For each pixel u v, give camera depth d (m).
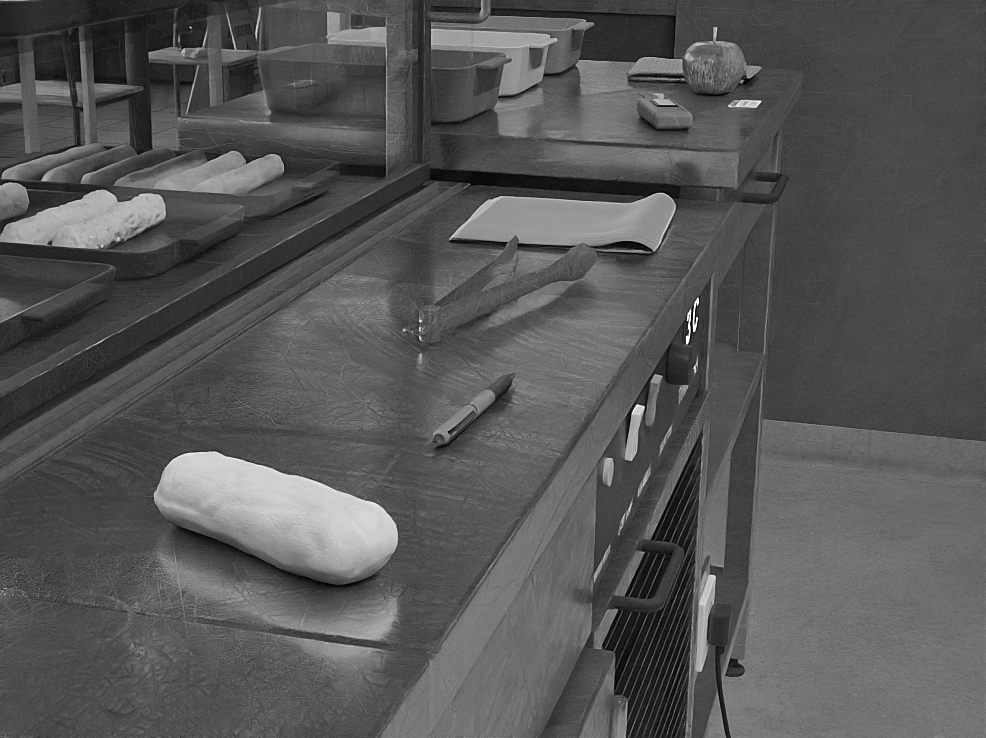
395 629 0.697
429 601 0.724
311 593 0.730
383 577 0.747
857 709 2.365
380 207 1.499
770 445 3.333
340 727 0.617
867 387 3.248
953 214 3.109
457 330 1.144
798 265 3.216
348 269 1.309
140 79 5.526
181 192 1.484
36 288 1.216
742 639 2.430
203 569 0.752
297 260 1.336
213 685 0.647
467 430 0.942
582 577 1.076
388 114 1.630
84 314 1.168
